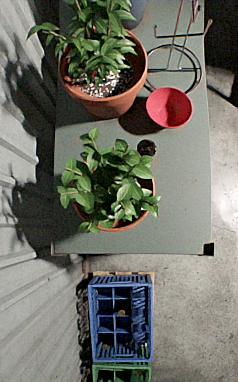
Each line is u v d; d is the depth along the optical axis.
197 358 1.572
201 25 0.535
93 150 0.410
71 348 1.100
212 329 1.534
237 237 1.434
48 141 0.739
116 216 0.393
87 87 0.477
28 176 0.638
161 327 1.552
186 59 0.555
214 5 1.202
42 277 0.767
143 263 1.497
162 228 0.637
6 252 0.539
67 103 0.598
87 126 0.606
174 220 0.631
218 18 1.213
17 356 0.582
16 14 0.465
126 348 1.441
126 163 0.396
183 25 0.539
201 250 0.638
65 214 0.647
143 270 1.503
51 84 0.737
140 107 0.589
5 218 0.505
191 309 1.522
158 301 1.527
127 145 0.367
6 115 0.478
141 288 1.404
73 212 0.645
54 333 0.895
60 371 0.955
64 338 0.987
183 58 0.555
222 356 1.560
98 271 1.413
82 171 0.429
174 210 0.627
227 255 1.455
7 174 0.520
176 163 0.608
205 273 1.482
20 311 0.613
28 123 0.578
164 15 0.538
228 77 1.270
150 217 0.634
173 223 0.633
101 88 0.476
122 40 0.365
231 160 1.362
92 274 1.527
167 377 1.607
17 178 0.573
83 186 0.421
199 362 1.576
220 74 1.271
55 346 0.888
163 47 0.554
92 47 0.319
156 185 0.620
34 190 0.659
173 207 0.626
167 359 1.585
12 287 0.570
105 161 0.431
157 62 0.562
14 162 0.548
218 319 1.521
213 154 1.365
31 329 0.682
